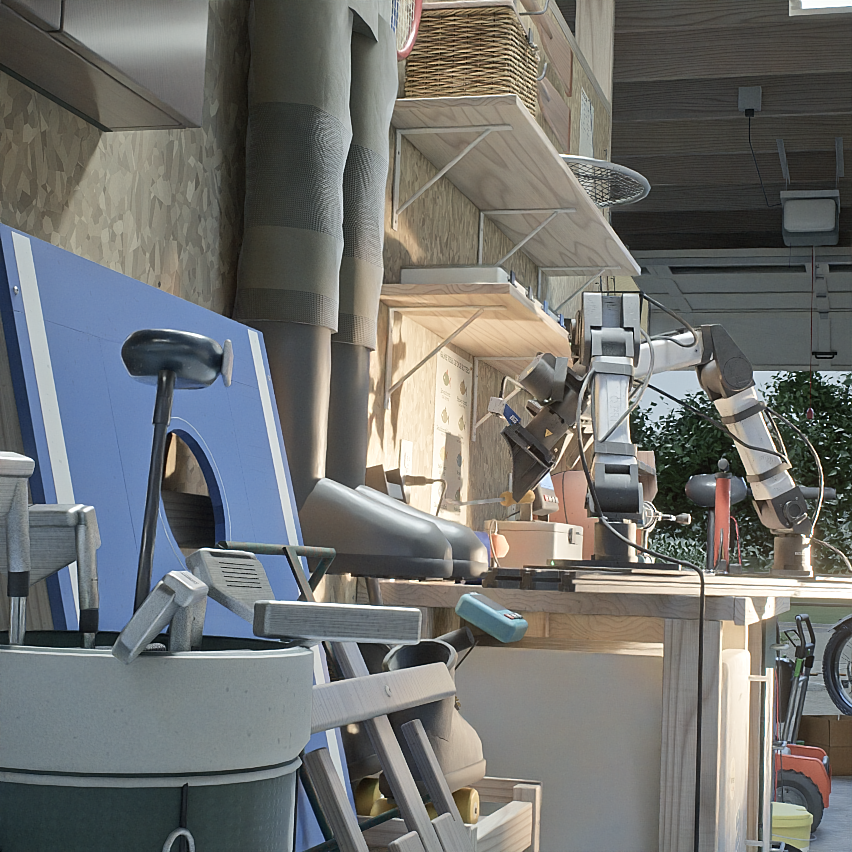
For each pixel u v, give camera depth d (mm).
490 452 3509
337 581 2502
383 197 2267
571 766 2529
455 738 2029
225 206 2047
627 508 2360
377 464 2699
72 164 1653
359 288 2184
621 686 2520
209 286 2001
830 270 9031
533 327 2915
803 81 7102
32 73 1516
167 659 879
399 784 1473
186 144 1928
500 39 2670
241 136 2096
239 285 2035
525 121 2695
